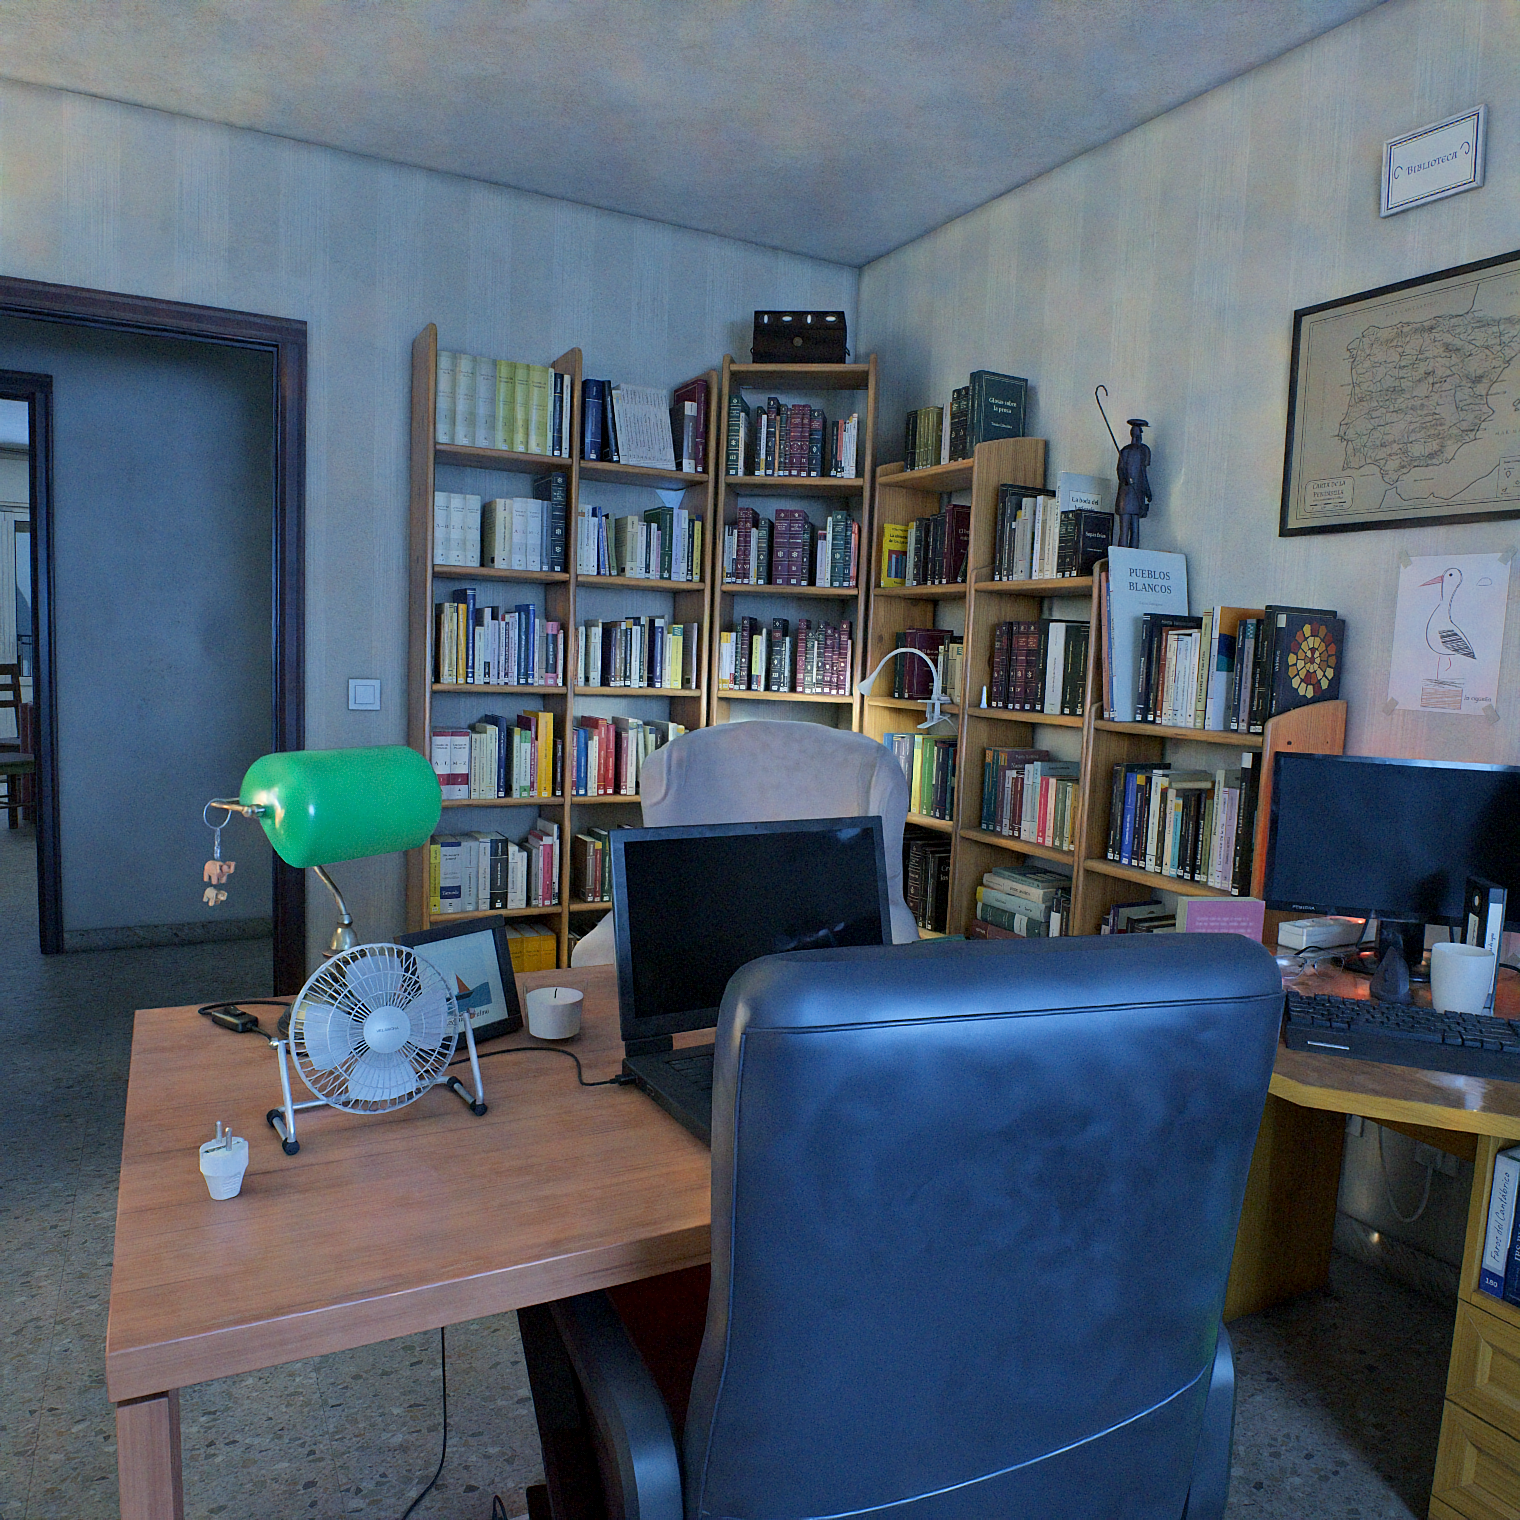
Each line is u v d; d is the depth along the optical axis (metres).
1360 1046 1.455
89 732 4.042
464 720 3.448
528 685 3.276
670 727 3.508
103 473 3.974
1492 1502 1.470
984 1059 0.711
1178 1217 0.795
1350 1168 2.311
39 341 3.836
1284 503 2.419
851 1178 0.704
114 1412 1.682
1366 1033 1.490
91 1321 1.905
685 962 1.251
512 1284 0.827
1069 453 3.024
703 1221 0.905
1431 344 2.126
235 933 4.342
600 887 3.457
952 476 3.175
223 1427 1.665
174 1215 0.874
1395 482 2.199
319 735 3.251
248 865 4.350
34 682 3.942
